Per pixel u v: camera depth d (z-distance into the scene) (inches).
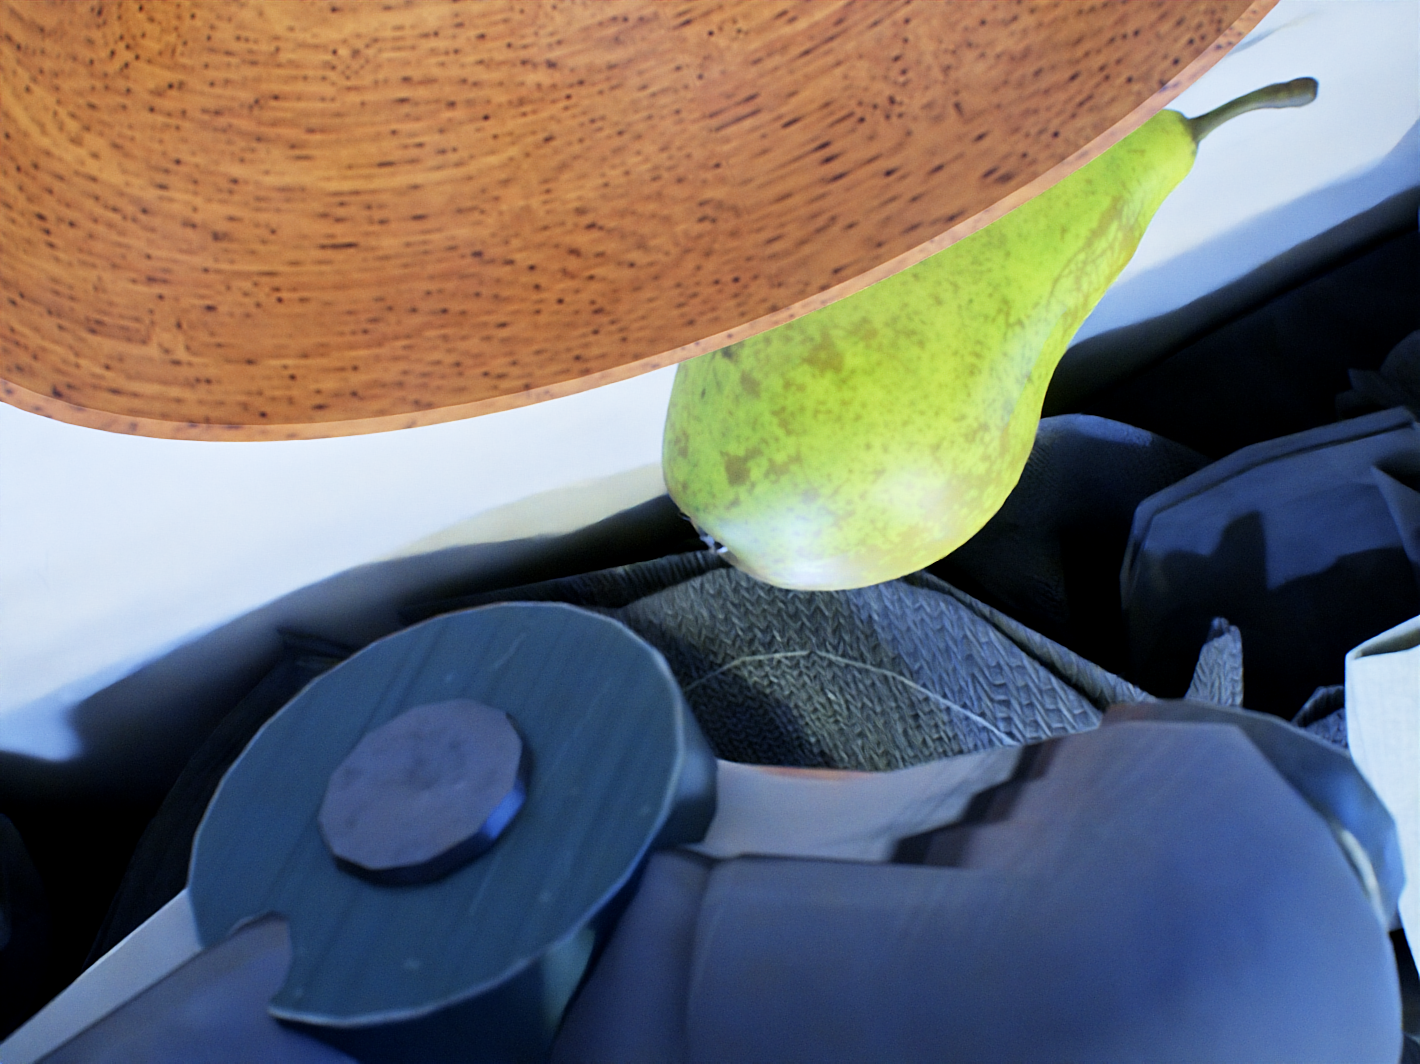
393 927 2.06
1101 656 20.40
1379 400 17.81
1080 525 19.59
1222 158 14.85
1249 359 18.91
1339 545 17.49
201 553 15.29
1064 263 12.59
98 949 18.90
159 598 15.94
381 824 2.15
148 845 18.89
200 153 7.45
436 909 2.06
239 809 2.27
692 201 8.35
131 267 7.21
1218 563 17.84
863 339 12.06
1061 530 19.61
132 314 7.18
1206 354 19.02
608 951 2.01
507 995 1.97
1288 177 15.77
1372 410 18.23
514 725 2.20
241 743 18.97
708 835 2.13
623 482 17.30
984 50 7.91
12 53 6.54
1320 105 14.51
